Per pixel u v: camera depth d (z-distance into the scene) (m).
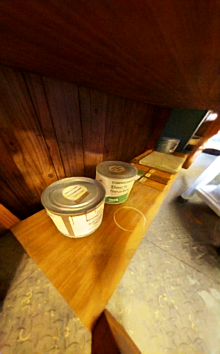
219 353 0.291
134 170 0.448
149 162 0.881
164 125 1.188
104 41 0.118
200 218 0.677
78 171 0.672
